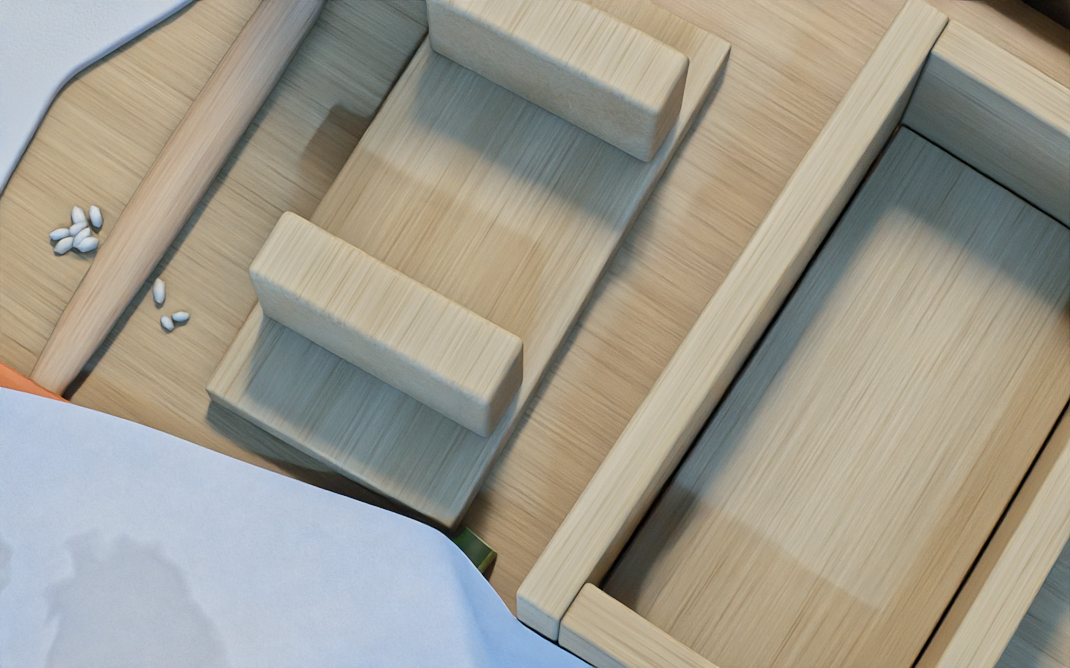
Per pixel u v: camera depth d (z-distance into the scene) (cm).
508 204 50.5
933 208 49.8
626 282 51.0
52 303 50.6
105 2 52.7
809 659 46.6
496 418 47.9
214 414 49.9
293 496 48.8
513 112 51.2
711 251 51.2
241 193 51.5
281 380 49.1
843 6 53.3
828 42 53.0
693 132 52.2
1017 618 43.0
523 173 50.7
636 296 50.9
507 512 49.2
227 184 51.6
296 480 48.9
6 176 51.3
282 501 48.8
